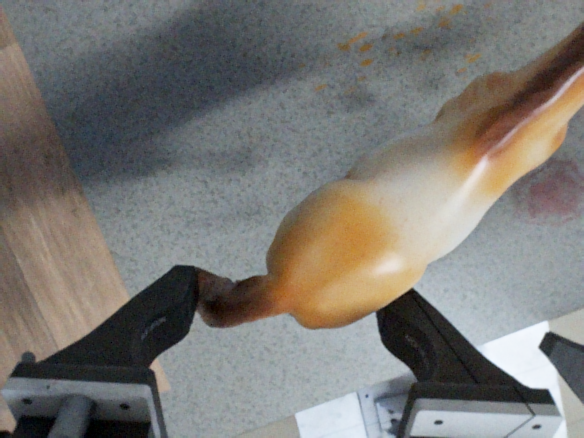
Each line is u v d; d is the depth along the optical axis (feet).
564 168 1.145
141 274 1.183
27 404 0.478
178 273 0.671
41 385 0.469
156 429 0.508
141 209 1.162
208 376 1.215
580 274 1.177
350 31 1.108
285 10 1.103
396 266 0.549
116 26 1.109
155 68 1.120
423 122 1.133
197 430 1.234
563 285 1.181
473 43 1.110
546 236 1.166
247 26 1.108
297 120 1.134
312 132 1.137
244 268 1.179
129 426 0.484
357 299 0.567
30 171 1.150
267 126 1.136
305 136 1.138
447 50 1.112
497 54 1.112
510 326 1.195
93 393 0.464
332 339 1.201
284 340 1.202
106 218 1.166
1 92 1.126
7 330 1.200
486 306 1.188
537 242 1.168
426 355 0.594
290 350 1.205
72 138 1.142
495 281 1.180
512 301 1.186
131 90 1.127
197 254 1.176
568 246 1.168
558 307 1.188
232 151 1.144
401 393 2.692
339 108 1.130
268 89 1.125
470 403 0.471
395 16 1.103
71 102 1.131
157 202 1.160
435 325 0.603
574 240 1.166
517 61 1.114
